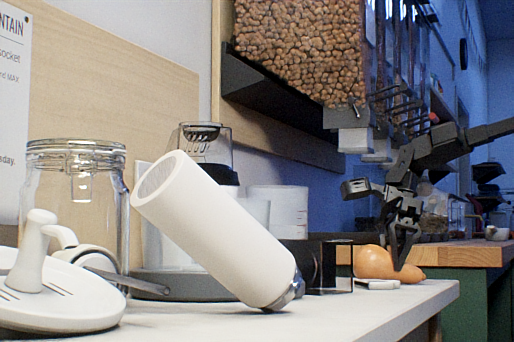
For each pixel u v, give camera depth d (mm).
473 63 8951
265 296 829
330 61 1785
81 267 815
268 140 2124
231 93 1815
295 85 1952
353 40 1753
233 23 1899
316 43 1778
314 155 2550
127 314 842
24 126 1120
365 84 1803
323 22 1785
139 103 1445
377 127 2018
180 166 769
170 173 773
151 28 1546
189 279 986
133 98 1424
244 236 805
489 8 10132
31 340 636
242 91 1824
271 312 853
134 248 1416
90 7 1338
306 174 2539
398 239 1424
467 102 8122
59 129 1203
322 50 1788
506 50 11069
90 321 662
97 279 781
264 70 2068
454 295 1414
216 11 1821
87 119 1278
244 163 2013
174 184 763
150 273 1007
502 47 11089
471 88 8624
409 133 2465
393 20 2454
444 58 6256
